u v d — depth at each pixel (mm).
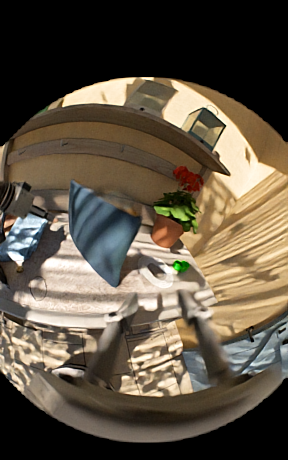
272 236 350
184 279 384
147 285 301
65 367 320
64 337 604
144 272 326
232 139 211
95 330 604
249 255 514
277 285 305
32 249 199
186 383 588
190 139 183
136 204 480
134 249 388
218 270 746
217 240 769
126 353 730
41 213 188
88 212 178
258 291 425
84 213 186
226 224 685
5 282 103
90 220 180
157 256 417
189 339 879
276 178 199
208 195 529
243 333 437
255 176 360
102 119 133
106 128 191
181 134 173
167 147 306
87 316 187
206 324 66
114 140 247
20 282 141
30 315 120
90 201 169
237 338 447
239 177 419
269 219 355
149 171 392
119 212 142
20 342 297
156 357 776
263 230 409
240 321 492
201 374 530
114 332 71
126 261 334
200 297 349
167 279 347
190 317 90
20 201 97
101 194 400
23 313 111
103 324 189
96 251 201
